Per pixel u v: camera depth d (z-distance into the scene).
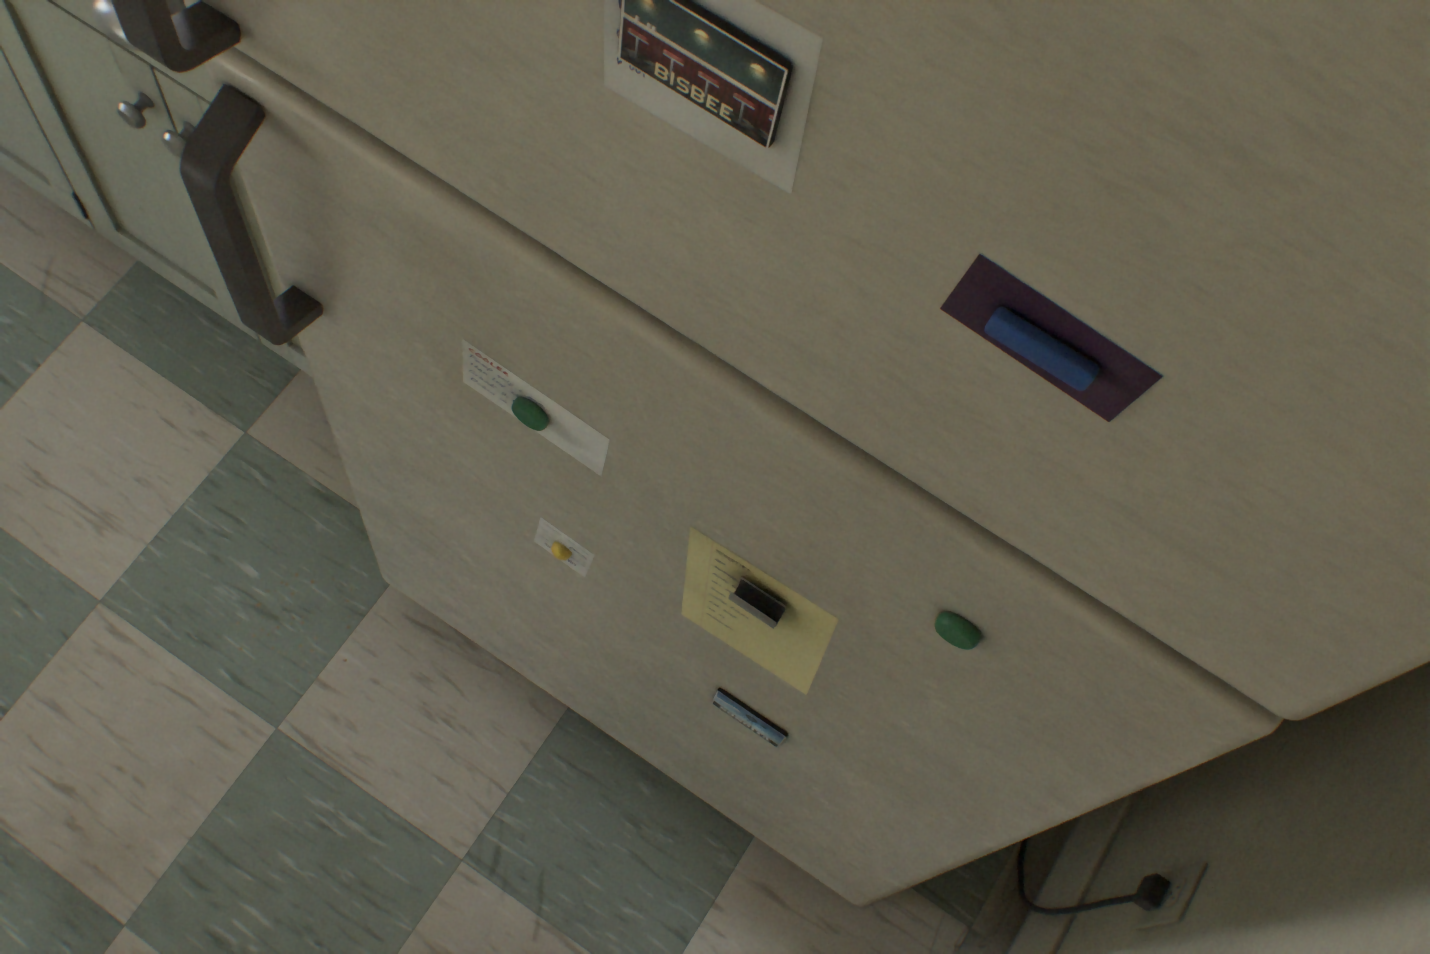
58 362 2.043
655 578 1.174
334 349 1.182
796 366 0.742
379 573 1.976
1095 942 1.616
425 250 0.905
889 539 0.846
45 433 2.002
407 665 1.933
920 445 0.733
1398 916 0.992
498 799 1.881
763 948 1.845
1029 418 0.653
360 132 0.842
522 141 0.721
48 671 1.884
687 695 1.419
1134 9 0.435
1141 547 0.687
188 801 1.842
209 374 2.059
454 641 1.952
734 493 0.929
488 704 1.925
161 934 1.780
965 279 0.596
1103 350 0.580
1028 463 0.685
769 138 0.589
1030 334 0.589
